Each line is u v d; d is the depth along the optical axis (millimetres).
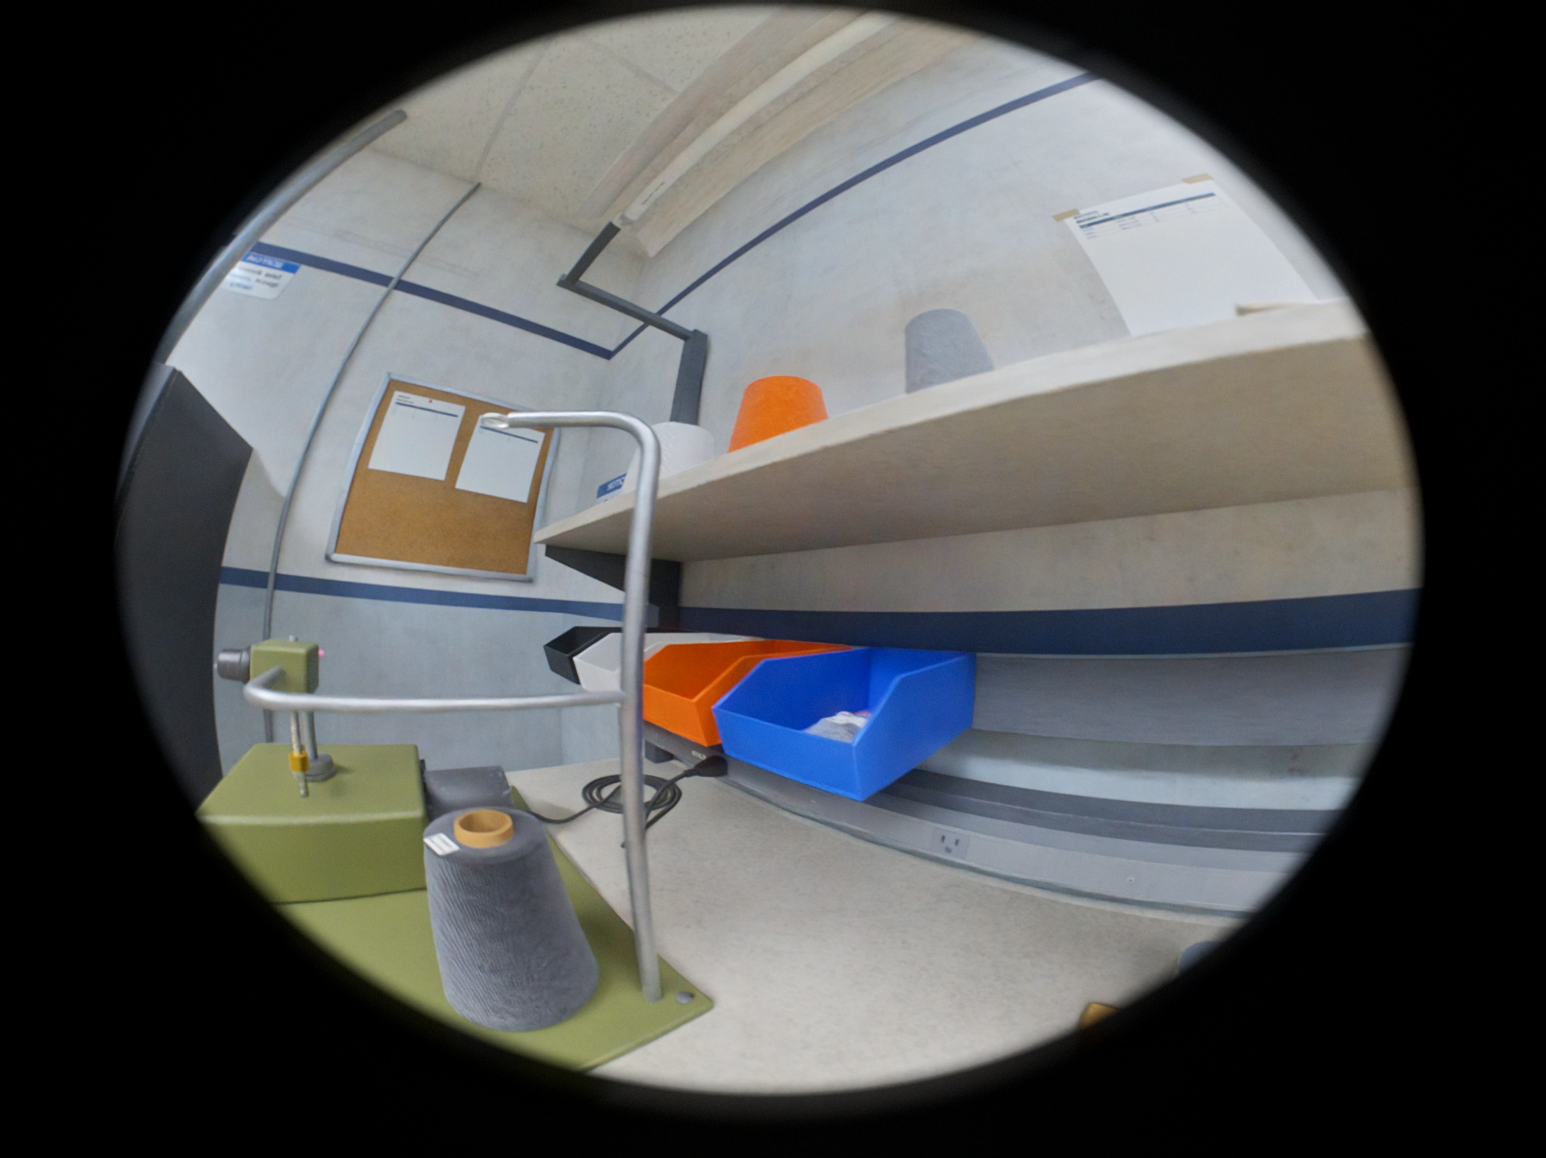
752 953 208
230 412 520
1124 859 173
